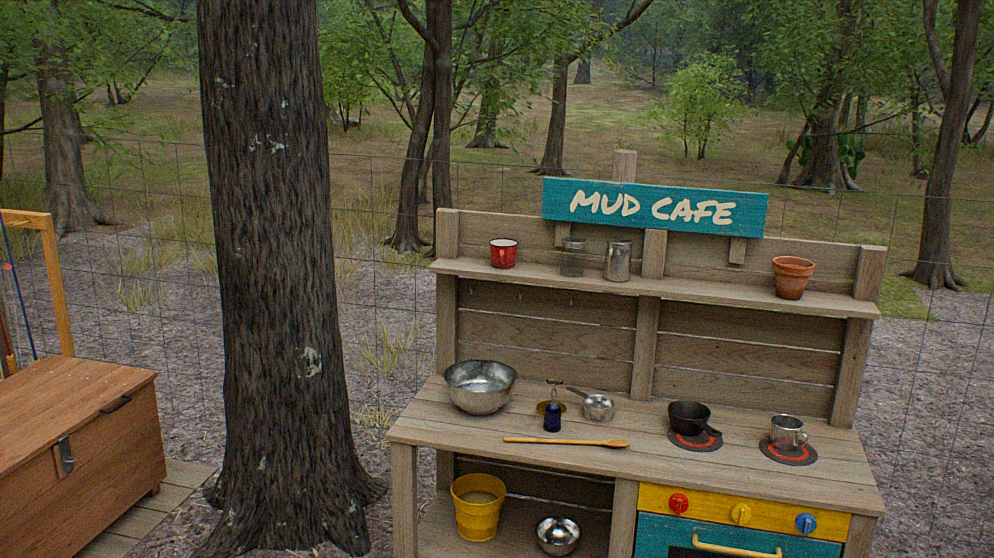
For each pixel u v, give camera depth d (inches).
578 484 95.00
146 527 97.13
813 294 79.61
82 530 89.61
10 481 78.58
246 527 92.46
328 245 89.27
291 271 84.95
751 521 72.43
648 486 73.99
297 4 77.88
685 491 73.17
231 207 81.92
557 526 89.66
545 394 88.71
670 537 75.23
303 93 80.62
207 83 78.95
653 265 82.49
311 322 87.86
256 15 75.58
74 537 88.42
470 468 98.21
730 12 614.95
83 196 231.93
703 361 86.08
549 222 85.53
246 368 88.01
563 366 90.54
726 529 73.44
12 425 85.41
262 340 86.66
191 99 545.50
